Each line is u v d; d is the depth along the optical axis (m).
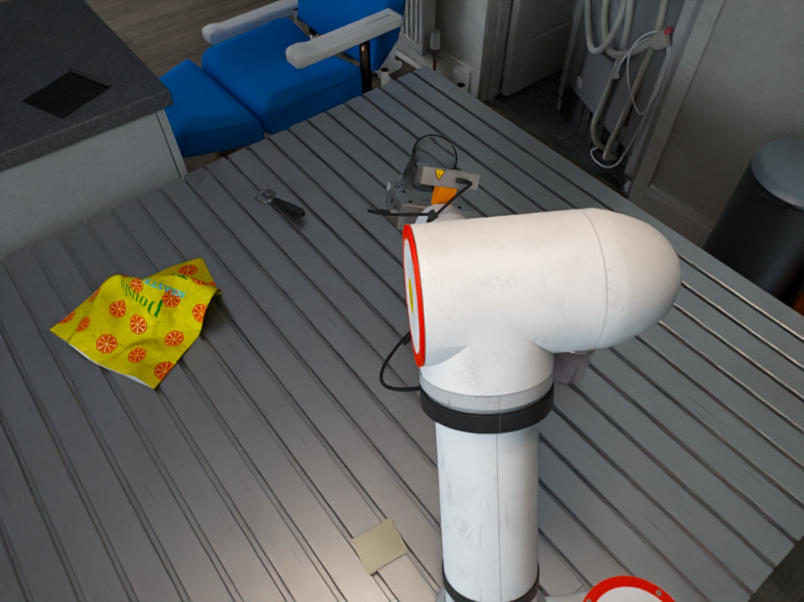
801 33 1.640
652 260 0.468
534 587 0.581
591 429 1.006
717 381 1.060
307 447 0.989
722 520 0.922
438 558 0.884
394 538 0.896
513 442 0.509
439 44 2.783
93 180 1.388
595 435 1.000
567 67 2.614
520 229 0.468
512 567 0.554
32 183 1.306
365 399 1.042
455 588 0.583
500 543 0.542
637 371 1.084
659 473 0.960
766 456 0.977
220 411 1.030
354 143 1.464
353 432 1.005
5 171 1.257
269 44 2.328
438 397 0.498
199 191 1.363
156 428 1.011
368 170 1.404
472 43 2.682
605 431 1.004
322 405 1.035
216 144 2.082
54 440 1.010
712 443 0.990
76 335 1.098
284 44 2.341
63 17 1.532
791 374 1.068
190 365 1.085
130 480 0.958
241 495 0.942
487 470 0.515
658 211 2.293
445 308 0.446
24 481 0.958
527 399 0.485
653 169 2.224
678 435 0.999
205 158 2.611
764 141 1.863
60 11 1.551
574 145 2.652
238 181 1.383
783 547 0.892
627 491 0.943
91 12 1.548
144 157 1.430
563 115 2.783
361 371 1.076
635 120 2.277
